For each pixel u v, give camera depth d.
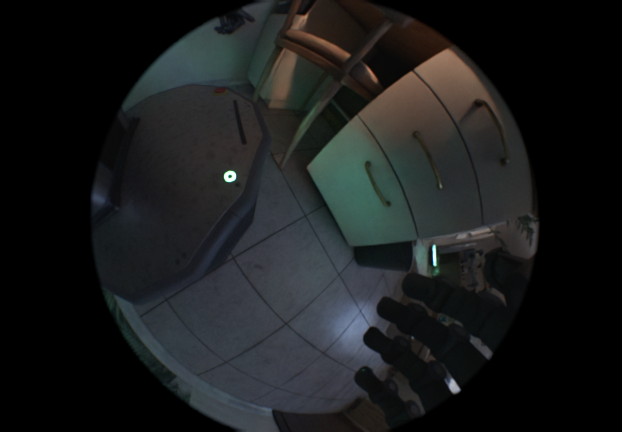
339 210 0.458
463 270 1.265
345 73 0.139
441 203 0.185
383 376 0.556
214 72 0.234
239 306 0.293
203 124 0.131
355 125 0.256
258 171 0.186
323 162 0.403
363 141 0.267
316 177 0.465
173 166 0.099
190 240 0.108
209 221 0.129
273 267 0.394
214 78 0.276
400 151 0.213
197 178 0.124
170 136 0.090
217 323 0.229
